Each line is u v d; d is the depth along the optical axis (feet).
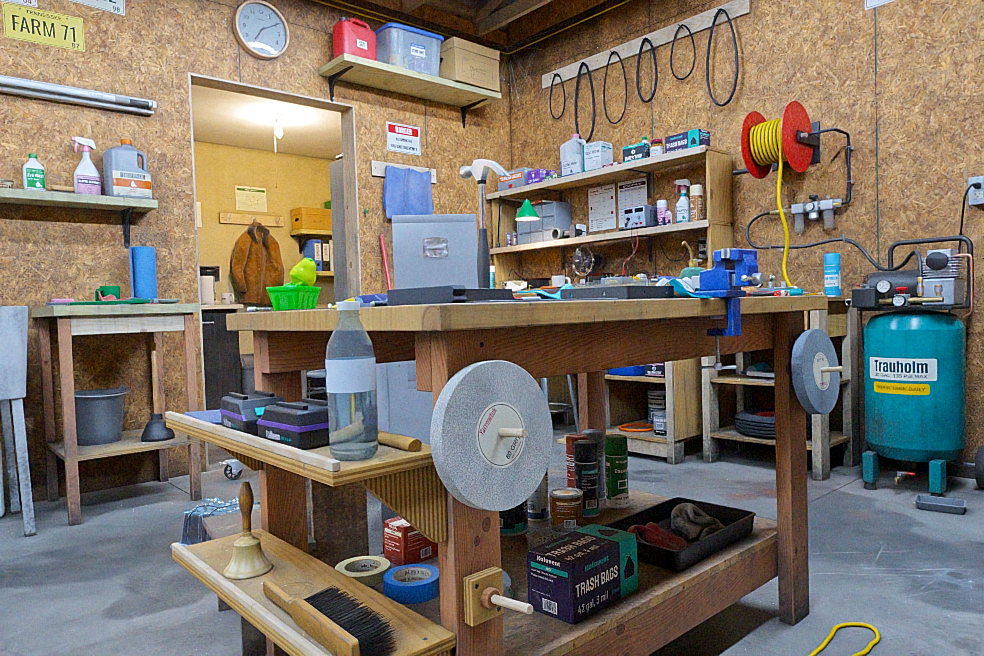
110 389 10.070
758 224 11.645
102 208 10.324
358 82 13.295
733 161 11.935
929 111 9.669
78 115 10.211
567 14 14.640
